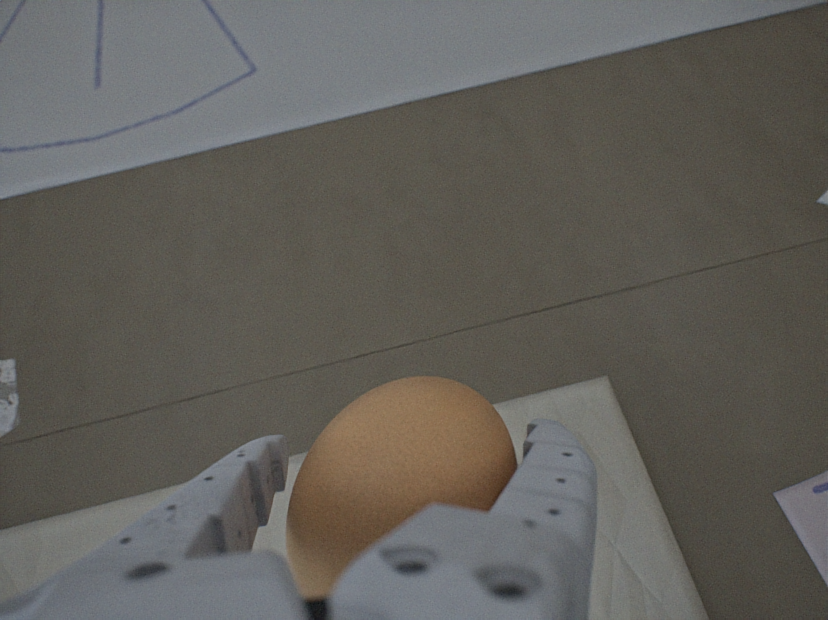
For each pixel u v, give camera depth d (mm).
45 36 550
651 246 387
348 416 118
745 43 466
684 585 293
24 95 513
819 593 287
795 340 348
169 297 402
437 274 391
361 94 476
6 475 353
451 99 466
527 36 491
